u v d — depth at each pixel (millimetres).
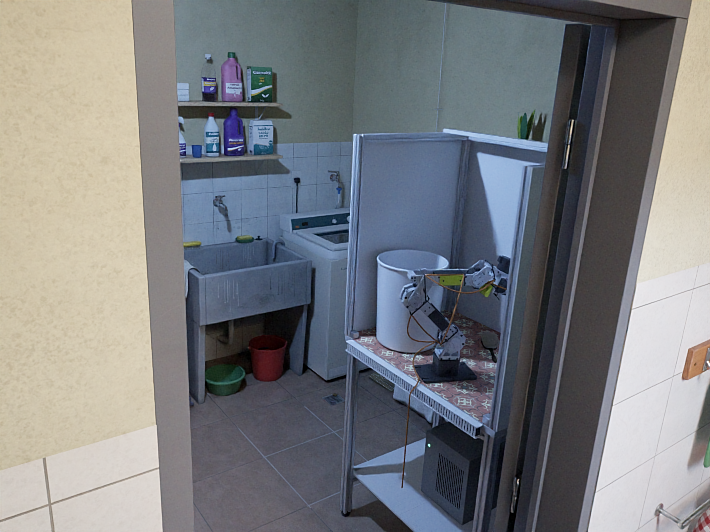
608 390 1139
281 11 3879
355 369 2613
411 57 3835
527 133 3071
